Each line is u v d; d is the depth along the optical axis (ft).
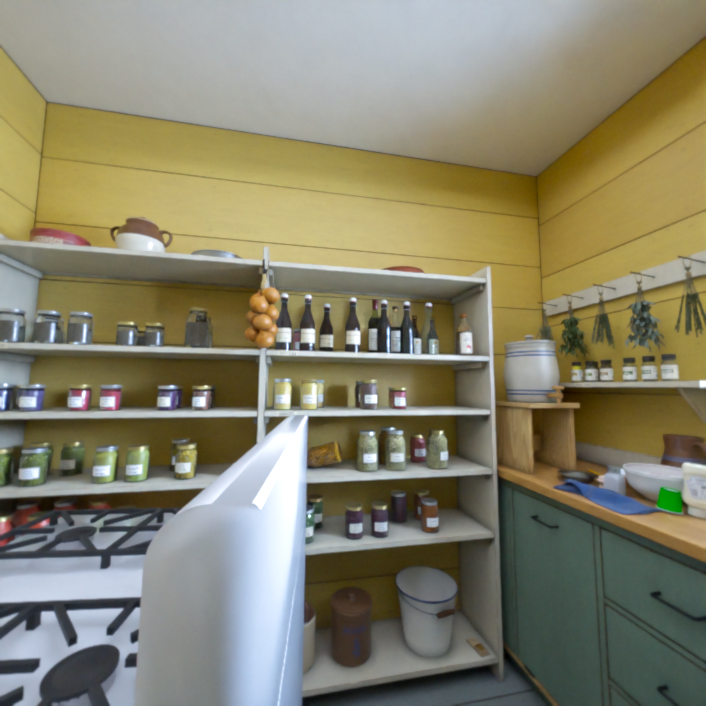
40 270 4.823
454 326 6.175
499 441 5.378
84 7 3.880
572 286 5.967
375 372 5.839
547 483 4.232
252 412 4.344
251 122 5.555
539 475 4.617
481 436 5.249
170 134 5.503
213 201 5.546
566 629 3.889
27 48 4.361
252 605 0.774
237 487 0.917
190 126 5.581
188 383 5.219
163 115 5.427
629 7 3.836
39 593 1.850
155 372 5.138
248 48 4.336
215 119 5.499
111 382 5.006
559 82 4.781
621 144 5.153
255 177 5.723
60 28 4.112
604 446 5.299
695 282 4.176
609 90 4.905
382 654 4.747
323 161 5.997
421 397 5.969
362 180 6.117
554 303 6.267
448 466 5.102
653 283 4.587
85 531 2.448
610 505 3.426
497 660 4.698
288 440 1.721
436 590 5.405
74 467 4.417
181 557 0.771
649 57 4.412
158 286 5.274
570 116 5.379
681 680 2.774
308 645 4.480
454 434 6.031
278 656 1.204
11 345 3.871
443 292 5.774
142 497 4.951
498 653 4.713
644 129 4.824
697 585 2.685
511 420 5.109
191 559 0.772
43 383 4.830
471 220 6.502
